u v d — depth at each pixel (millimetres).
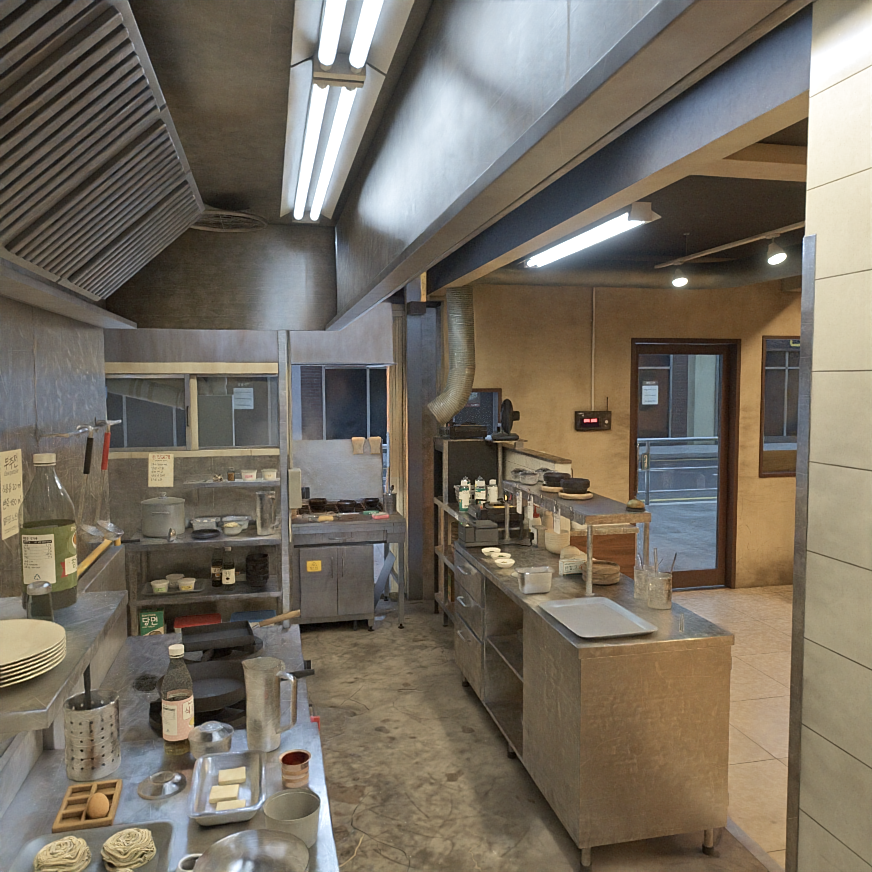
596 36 617
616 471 6052
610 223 3070
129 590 4718
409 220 1433
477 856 2800
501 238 3804
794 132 3025
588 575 3248
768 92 1775
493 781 3322
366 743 3672
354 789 3261
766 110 1783
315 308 2943
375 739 3712
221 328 2869
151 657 2660
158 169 1524
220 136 1851
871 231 1481
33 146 1063
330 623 5485
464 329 5113
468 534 4154
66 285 1761
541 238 3364
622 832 2687
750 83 1840
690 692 2711
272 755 1862
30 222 1310
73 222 1419
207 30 1292
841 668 1580
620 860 2776
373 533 5263
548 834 2935
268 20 1256
